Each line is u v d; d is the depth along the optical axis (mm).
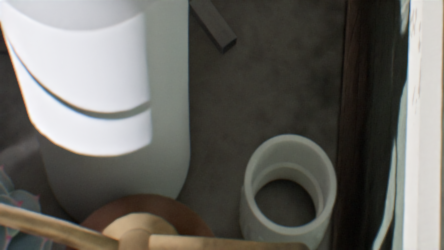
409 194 279
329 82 606
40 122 455
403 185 466
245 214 532
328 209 519
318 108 597
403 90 496
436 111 273
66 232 414
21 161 565
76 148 455
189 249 420
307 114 595
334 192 523
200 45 607
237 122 588
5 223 403
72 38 366
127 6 367
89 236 420
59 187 520
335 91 603
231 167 576
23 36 379
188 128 531
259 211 515
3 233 481
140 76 408
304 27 620
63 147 461
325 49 615
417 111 281
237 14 619
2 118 575
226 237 558
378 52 608
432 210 262
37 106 438
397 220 472
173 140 494
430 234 259
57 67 388
